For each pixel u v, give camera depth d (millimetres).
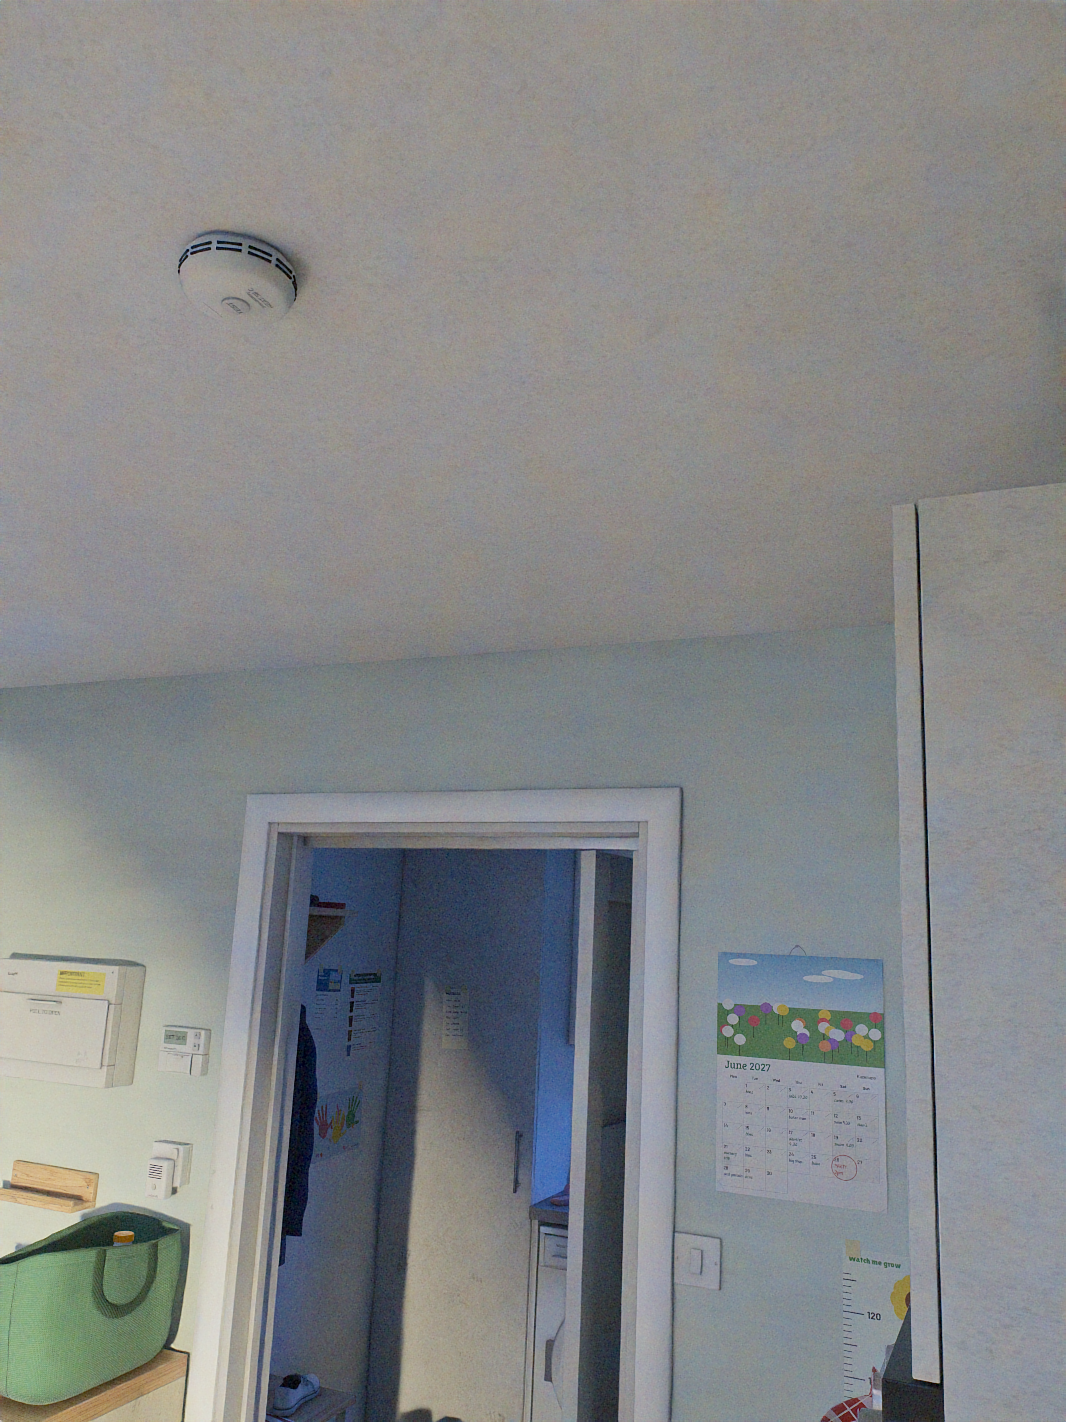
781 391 1228
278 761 2575
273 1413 3038
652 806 2164
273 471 1504
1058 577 808
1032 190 891
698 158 872
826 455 1380
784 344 1133
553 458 1424
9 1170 2649
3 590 2107
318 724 2550
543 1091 3873
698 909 2099
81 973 2566
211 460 1478
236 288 1004
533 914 3957
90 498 1629
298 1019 2576
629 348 1154
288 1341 3467
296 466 1484
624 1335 2077
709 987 2060
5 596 2146
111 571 1964
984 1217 743
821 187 899
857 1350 1836
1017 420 1269
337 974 3796
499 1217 3776
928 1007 785
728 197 915
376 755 2468
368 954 3980
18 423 1393
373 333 1147
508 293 1065
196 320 1138
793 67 778
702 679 2192
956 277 1009
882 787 2008
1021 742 795
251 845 2538
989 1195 745
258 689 2644
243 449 1439
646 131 846
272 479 1531
